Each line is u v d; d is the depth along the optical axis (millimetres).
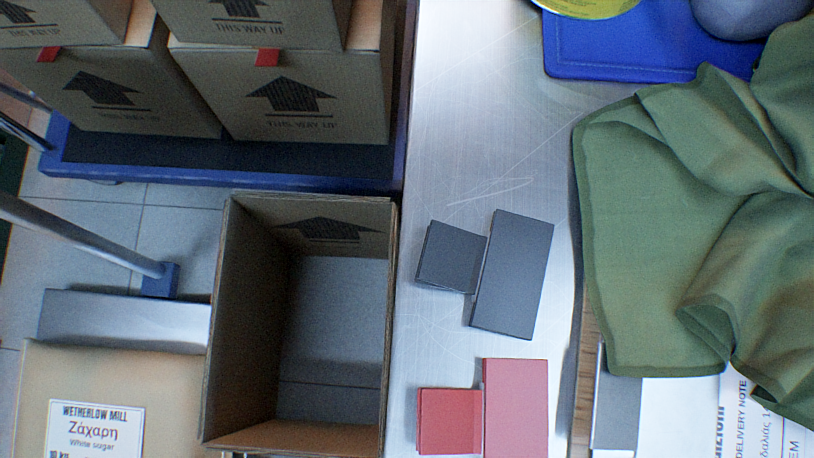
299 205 779
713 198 244
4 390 1077
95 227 1161
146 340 1023
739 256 215
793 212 225
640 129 253
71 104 915
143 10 733
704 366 221
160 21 746
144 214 1167
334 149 1016
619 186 241
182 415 881
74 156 1020
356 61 738
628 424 214
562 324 235
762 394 207
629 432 213
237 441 719
